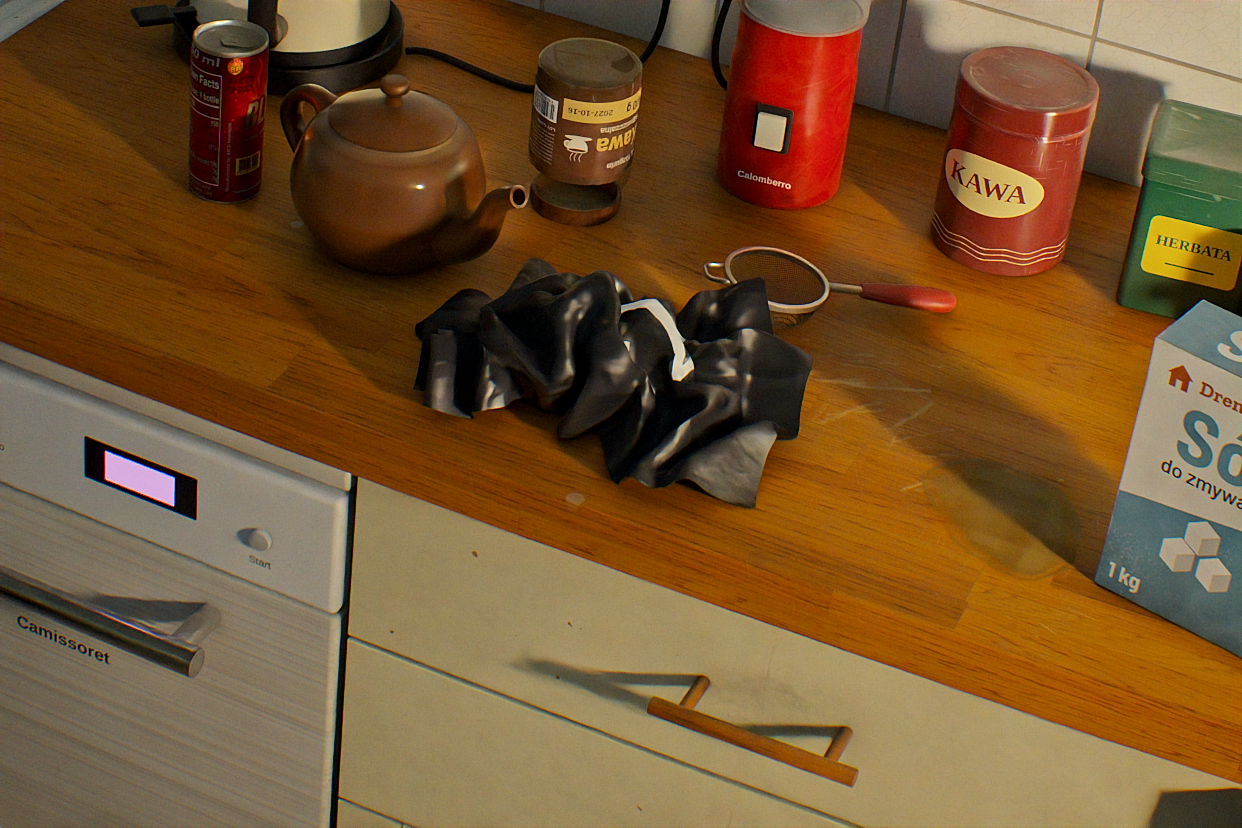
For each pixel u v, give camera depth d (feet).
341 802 6.058
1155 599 5.172
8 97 6.518
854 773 5.222
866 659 5.262
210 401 5.624
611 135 6.150
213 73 6.023
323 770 6.030
